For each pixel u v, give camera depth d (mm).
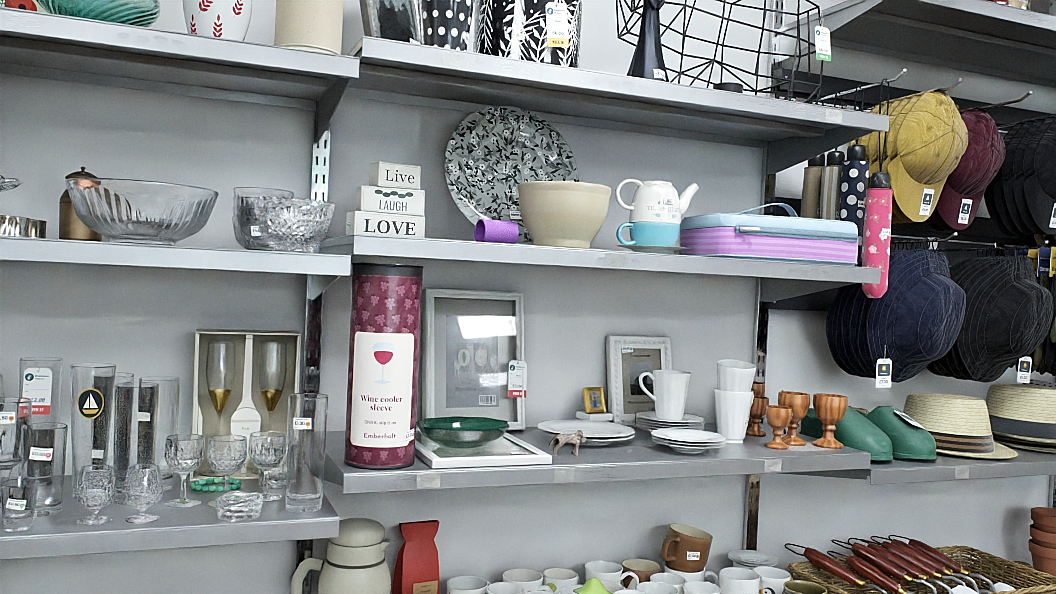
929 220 1992
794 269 1555
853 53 2044
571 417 1799
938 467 1704
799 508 2031
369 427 1296
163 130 1487
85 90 1440
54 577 1448
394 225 1456
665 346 1854
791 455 1573
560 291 1779
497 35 1426
